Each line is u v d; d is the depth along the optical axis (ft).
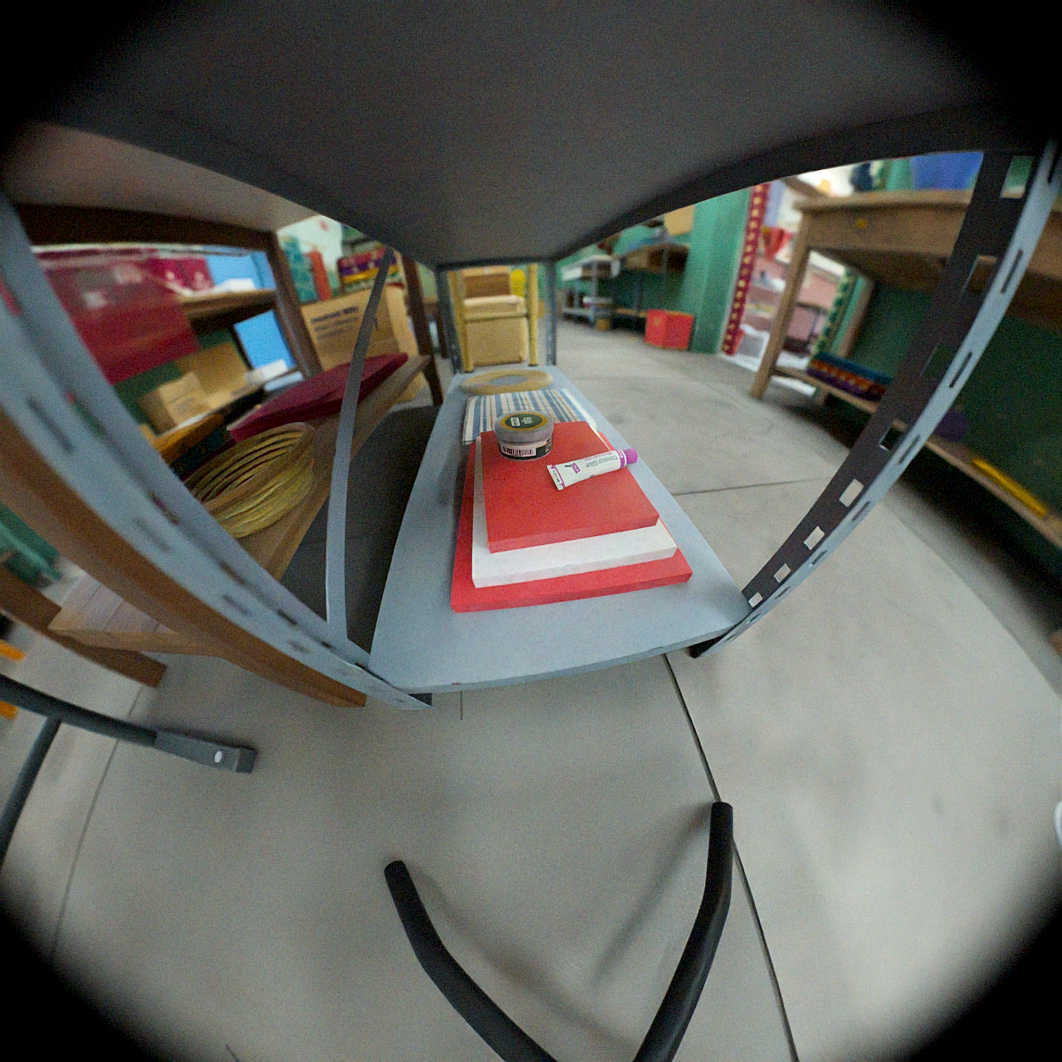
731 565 1.332
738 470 2.005
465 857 0.567
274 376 5.500
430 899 0.467
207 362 4.470
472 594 0.860
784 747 0.694
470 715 0.905
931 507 1.572
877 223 1.076
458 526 1.176
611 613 0.851
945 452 1.296
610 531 0.935
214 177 0.610
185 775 0.569
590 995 0.265
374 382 1.900
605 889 0.487
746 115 0.223
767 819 0.542
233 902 0.318
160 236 0.664
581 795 0.700
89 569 0.212
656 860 0.529
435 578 0.980
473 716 0.903
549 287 2.630
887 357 2.368
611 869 0.528
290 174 0.349
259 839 0.497
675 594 0.883
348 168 0.414
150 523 0.185
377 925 0.388
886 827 0.376
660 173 0.553
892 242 1.047
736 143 0.319
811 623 1.028
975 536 1.226
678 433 2.489
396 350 3.077
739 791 0.630
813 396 3.885
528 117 0.335
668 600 0.869
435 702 0.938
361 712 0.892
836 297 2.826
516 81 0.227
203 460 0.853
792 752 0.674
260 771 0.668
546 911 0.452
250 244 1.398
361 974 0.271
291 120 0.195
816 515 0.554
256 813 0.557
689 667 0.981
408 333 3.439
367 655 0.756
